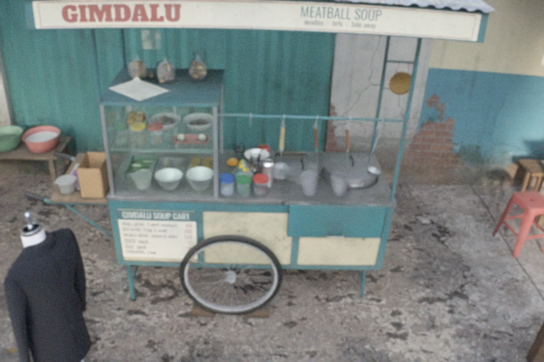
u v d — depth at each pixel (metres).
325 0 2.124
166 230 3.042
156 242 3.089
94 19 2.149
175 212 2.976
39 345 2.585
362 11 2.147
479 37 2.201
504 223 4.030
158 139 2.855
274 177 3.160
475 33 2.191
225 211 2.967
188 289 3.187
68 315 2.654
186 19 2.160
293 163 3.203
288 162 3.234
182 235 3.062
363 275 3.372
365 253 3.149
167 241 3.085
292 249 3.116
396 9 2.141
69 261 2.534
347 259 3.171
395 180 2.882
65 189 3.037
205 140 2.908
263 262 3.103
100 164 3.089
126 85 2.846
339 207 2.928
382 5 2.133
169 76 2.871
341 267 3.195
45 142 4.177
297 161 3.229
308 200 2.940
